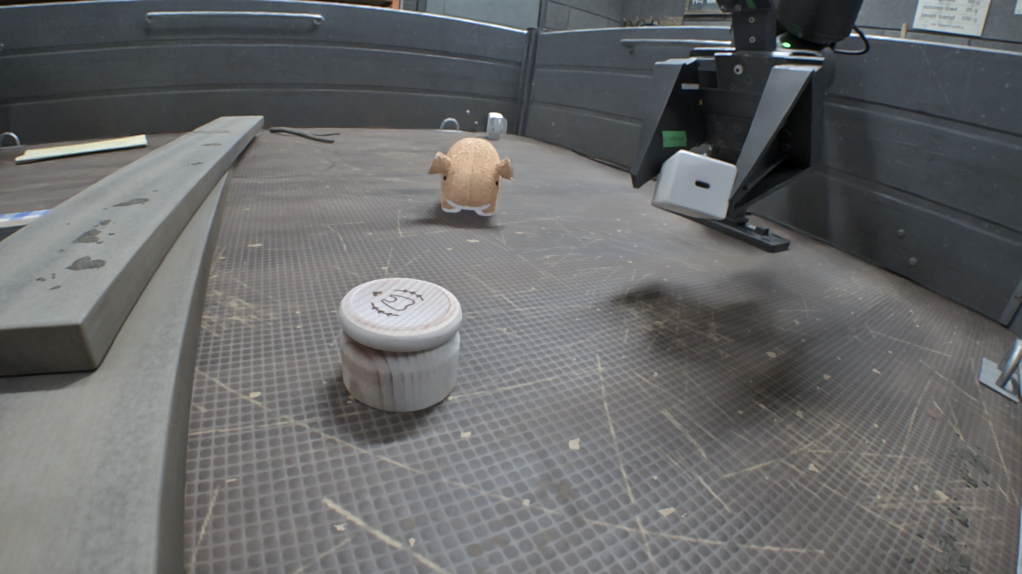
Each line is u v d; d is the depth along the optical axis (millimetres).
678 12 2478
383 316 154
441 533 113
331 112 1005
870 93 442
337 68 963
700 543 113
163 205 222
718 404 180
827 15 213
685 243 418
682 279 322
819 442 156
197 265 204
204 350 173
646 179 277
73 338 109
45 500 71
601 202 538
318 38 910
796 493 130
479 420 160
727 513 123
